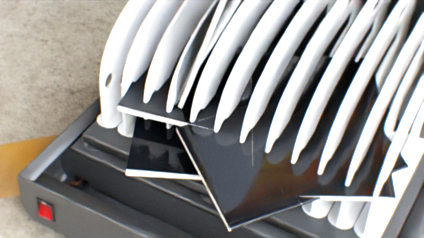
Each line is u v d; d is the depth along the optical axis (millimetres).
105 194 992
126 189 961
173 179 904
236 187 802
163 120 874
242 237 900
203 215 913
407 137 954
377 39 832
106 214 880
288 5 921
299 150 823
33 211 950
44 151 949
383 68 924
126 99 890
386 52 1023
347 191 797
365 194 795
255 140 846
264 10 1042
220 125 858
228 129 859
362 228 843
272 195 795
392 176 812
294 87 833
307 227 845
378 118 821
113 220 874
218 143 844
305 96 890
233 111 878
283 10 911
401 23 923
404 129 796
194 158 830
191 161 857
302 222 850
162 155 862
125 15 899
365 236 834
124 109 882
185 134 854
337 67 843
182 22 896
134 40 880
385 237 868
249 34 1023
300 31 889
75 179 1012
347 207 853
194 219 927
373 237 834
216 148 839
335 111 874
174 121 869
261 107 860
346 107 805
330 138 795
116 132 947
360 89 839
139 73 915
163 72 899
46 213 930
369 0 876
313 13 911
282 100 815
